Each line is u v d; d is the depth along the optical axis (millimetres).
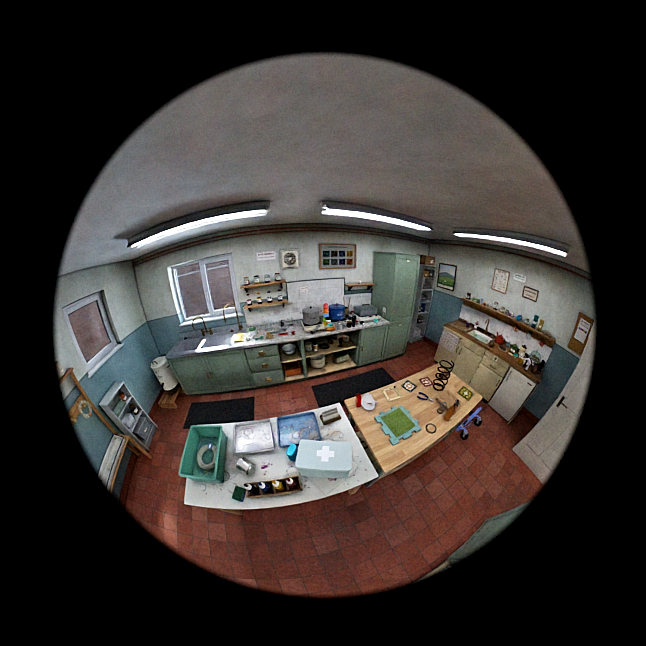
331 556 461
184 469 534
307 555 468
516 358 1340
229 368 2128
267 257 2278
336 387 2540
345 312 2868
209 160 369
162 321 2011
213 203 864
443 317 3102
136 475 565
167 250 1637
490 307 1924
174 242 1614
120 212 311
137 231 676
